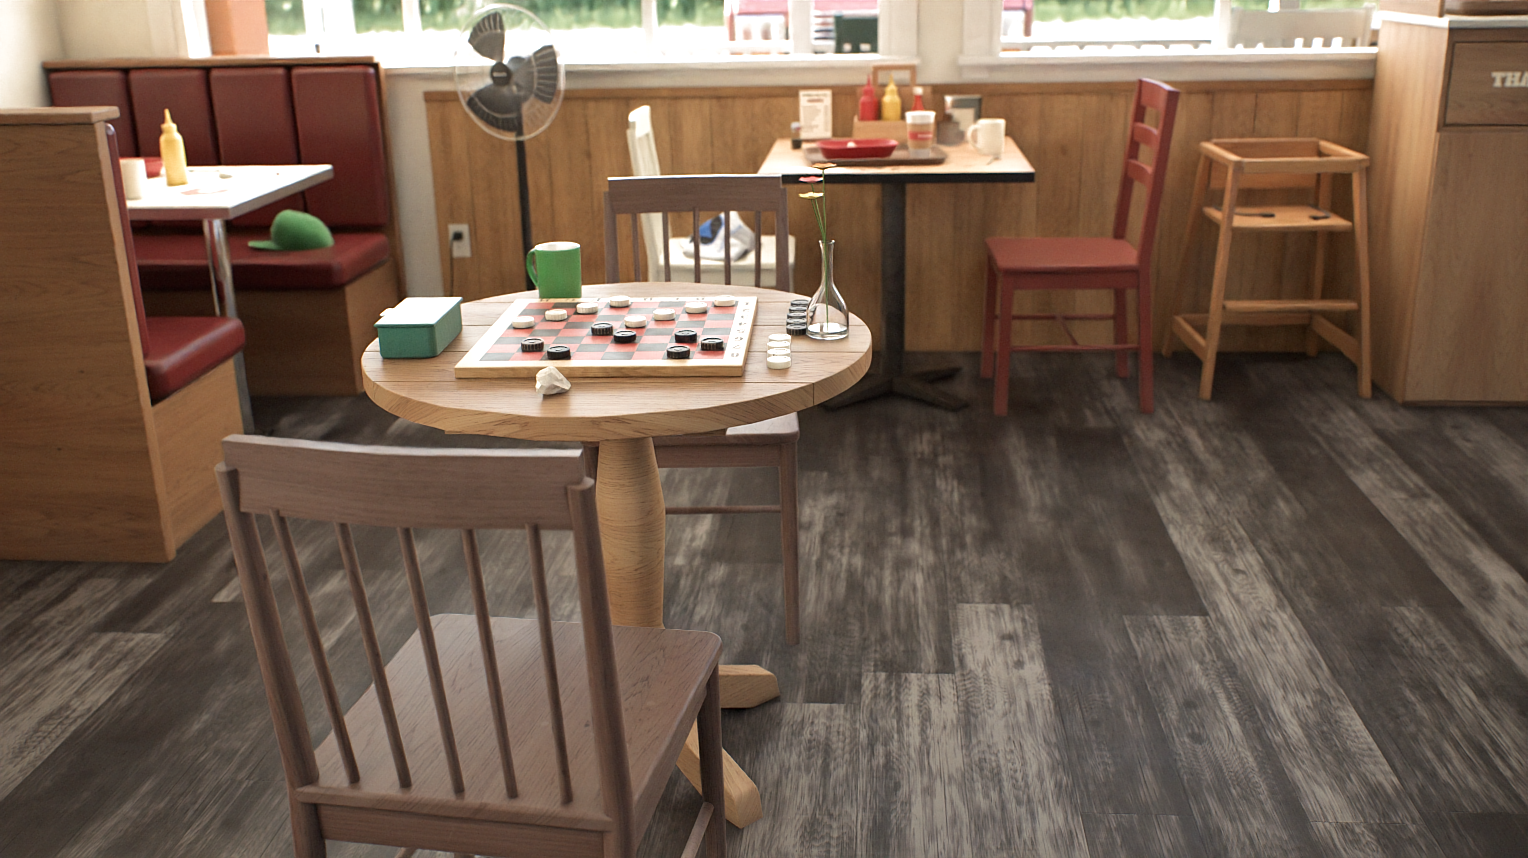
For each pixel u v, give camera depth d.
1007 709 2.547
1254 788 2.290
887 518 3.420
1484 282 4.019
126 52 4.749
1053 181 4.630
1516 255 3.988
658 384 1.965
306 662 2.773
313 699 2.632
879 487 3.620
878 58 4.521
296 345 4.441
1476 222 3.968
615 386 1.960
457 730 1.651
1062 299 4.753
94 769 2.414
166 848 2.193
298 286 4.309
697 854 2.153
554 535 3.362
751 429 2.680
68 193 2.981
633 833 1.495
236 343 3.584
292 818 1.559
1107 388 4.394
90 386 3.121
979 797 2.283
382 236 4.671
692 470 3.768
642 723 1.658
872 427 4.079
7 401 3.149
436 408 1.897
